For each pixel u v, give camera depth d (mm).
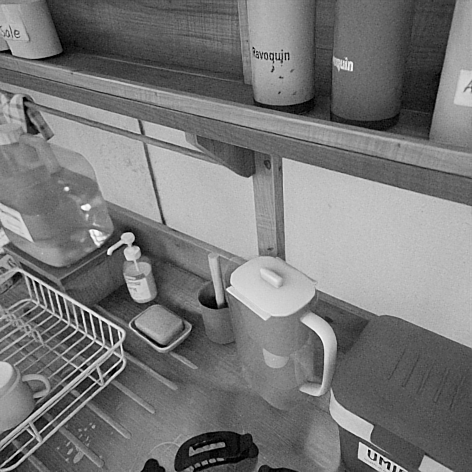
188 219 1119
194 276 1050
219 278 808
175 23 673
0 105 983
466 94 357
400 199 708
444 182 374
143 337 867
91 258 923
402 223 730
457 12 344
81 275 926
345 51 408
